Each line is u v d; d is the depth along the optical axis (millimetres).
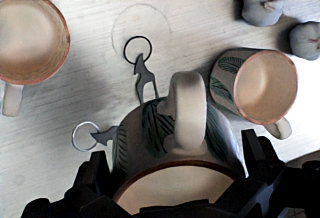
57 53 453
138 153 239
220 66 526
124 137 264
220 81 516
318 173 196
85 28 491
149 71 517
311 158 1633
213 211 172
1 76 405
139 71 513
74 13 484
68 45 418
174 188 315
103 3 492
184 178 312
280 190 205
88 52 497
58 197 517
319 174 195
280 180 202
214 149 237
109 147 526
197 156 226
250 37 560
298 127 609
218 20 541
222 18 542
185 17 527
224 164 229
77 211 202
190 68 541
